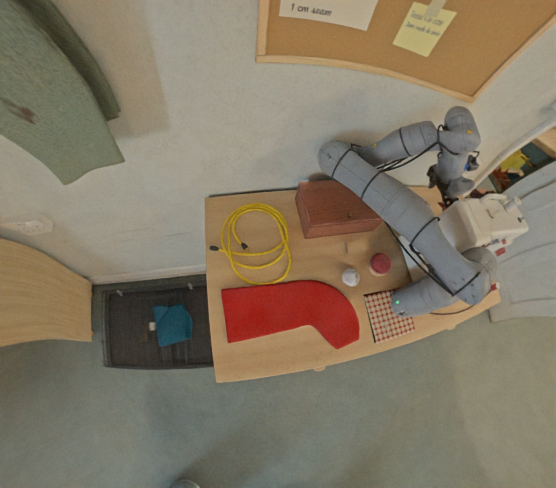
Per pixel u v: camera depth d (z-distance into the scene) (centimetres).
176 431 99.2
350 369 122.4
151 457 88.9
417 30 29.1
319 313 60.2
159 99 38.7
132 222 78.4
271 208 71.5
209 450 96.9
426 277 49.5
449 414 110.1
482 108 46.0
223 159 59.9
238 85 40.5
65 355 103.8
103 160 37.5
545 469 103.2
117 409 97.6
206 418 105.3
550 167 95.5
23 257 63.1
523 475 100.6
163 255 110.1
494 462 100.7
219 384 113.9
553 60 38.7
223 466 93.1
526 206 104.4
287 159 64.0
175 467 88.6
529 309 106.6
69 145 30.3
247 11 25.6
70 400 94.1
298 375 119.4
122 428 93.1
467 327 136.2
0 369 97.4
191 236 97.2
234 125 50.2
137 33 25.0
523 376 122.2
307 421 109.3
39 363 99.4
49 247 76.9
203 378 114.2
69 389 96.3
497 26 30.8
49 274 76.0
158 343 117.2
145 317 117.4
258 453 99.3
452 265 36.4
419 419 109.7
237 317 57.9
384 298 63.5
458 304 64.8
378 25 28.4
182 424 101.7
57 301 79.3
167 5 23.2
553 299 96.7
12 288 58.9
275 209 71.2
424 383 119.9
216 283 61.5
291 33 30.1
